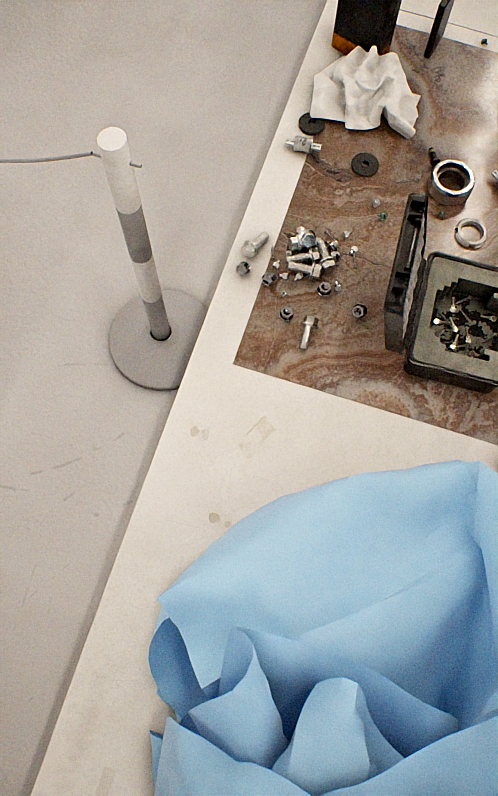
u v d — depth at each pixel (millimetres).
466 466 1031
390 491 1044
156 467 1178
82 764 1040
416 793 789
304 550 983
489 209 1329
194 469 1178
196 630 954
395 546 1034
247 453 1186
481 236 1309
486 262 1295
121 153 1215
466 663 1026
